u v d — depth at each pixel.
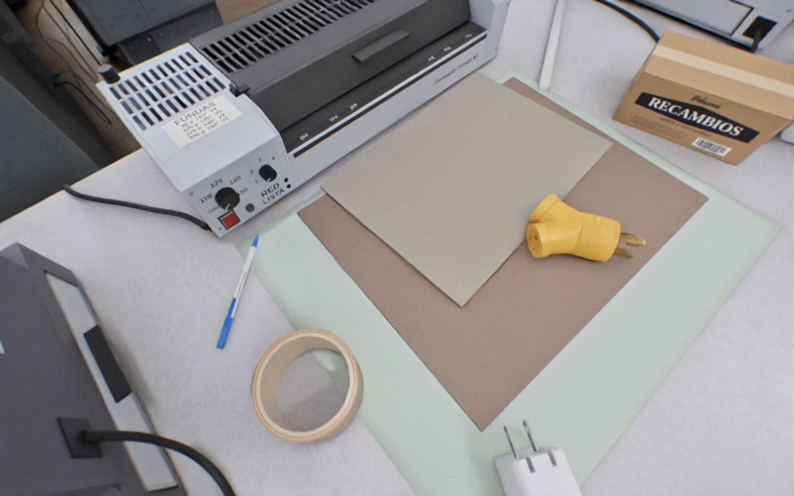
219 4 2.389
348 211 0.432
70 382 0.267
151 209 0.435
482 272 0.387
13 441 0.194
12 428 0.199
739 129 0.428
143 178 0.474
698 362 0.343
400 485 0.300
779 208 0.426
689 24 0.615
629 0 0.657
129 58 1.186
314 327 0.369
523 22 0.631
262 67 0.405
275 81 0.392
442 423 0.322
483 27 0.515
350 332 0.365
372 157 0.474
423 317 0.368
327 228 0.425
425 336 0.359
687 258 0.396
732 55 0.452
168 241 0.425
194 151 0.345
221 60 0.414
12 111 0.878
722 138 0.445
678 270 0.389
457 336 0.358
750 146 0.434
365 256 0.405
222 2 2.400
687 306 0.368
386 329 0.366
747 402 0.325
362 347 0.357
